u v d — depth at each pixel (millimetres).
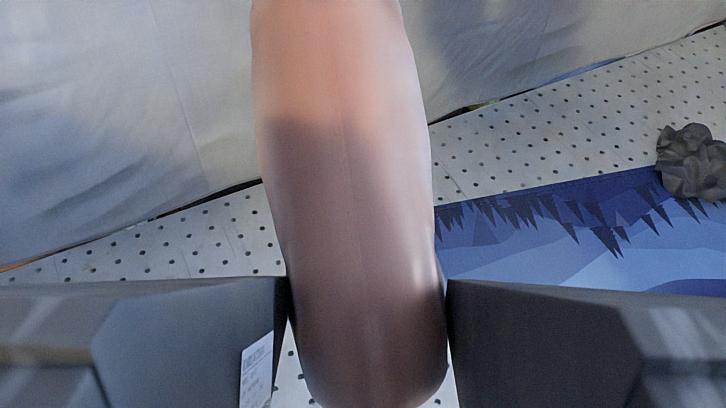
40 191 506
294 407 471
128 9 425
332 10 115
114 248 572
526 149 680
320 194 112
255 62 129
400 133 118
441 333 118
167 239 581
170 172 566
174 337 55
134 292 50
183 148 553
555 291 69
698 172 641
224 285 73
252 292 91
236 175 621
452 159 666
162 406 52
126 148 517
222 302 73
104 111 478
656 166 650
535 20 657
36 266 556
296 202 115
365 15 117
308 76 114
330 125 112
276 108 120
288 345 507
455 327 117
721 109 737
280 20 118
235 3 463
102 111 477
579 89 758
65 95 449
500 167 659
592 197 630
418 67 623
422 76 637
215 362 70
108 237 581
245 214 605
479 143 685
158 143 532
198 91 514
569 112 727
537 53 706
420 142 126
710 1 820
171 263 569
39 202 515
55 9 399
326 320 111
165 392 52
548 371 57
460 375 110
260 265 563
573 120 717
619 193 635
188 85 503
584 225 603
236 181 629
